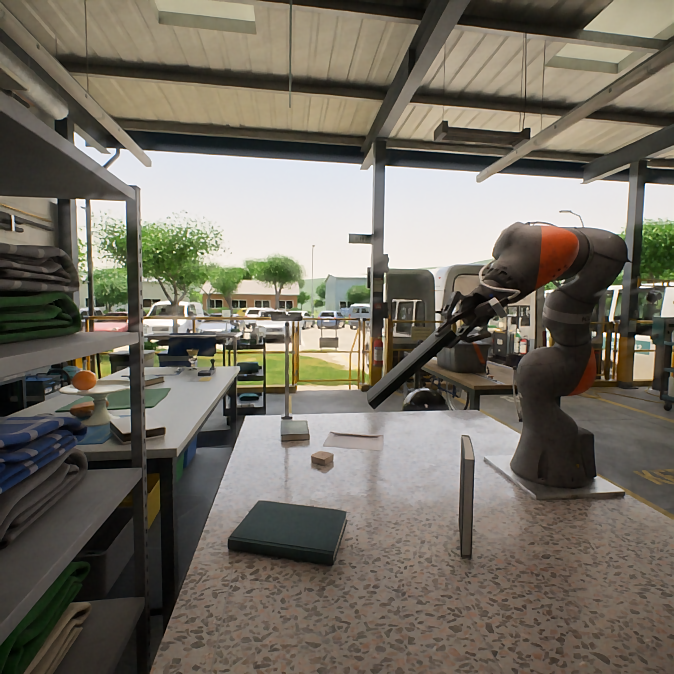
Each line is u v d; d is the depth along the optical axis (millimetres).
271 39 4005
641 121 5493
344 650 644
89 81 4806
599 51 4316
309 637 668
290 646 650
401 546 922
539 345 6459
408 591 778
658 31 3991
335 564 855
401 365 882
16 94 4273
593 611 734
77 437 939
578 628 694
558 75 4584
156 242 12248
